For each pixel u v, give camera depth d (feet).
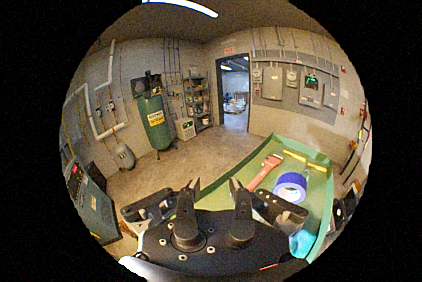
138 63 3.419
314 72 2.358
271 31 2.530
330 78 1.622
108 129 3.344
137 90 3.334
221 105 9.058
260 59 4.245
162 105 4.724
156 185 3.746
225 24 3.032
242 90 22.051
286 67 3.645
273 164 1.201
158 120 4.616
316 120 3.740
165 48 4.219
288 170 1.143
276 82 4.404
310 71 2.608
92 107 1.880
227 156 5.507
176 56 5.248
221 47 5.549
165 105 6.377
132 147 5.107
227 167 4.738
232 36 4.397
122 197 2.642
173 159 5.516
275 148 1.667
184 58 5.834
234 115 13.012
